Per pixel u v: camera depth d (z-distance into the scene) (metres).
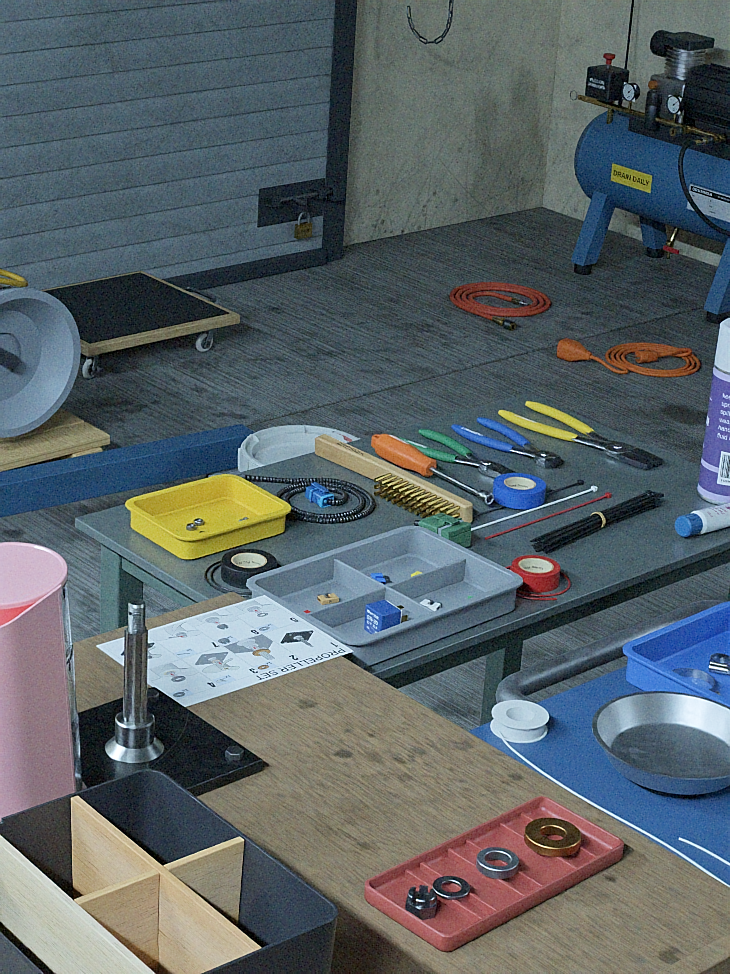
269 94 5.647
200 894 1.384
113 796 1.454
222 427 4.783
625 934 1.523
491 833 1.627
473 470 2.439
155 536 2.197
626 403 5.081
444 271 5.974
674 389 5.192
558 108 6.515
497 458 2.477
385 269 5.959
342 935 1.501
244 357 5.219
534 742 1.870
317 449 2.446
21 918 1.370
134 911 1.350
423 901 1.513
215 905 1.397
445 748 1.753
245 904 1.408
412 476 2.345
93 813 1.412
